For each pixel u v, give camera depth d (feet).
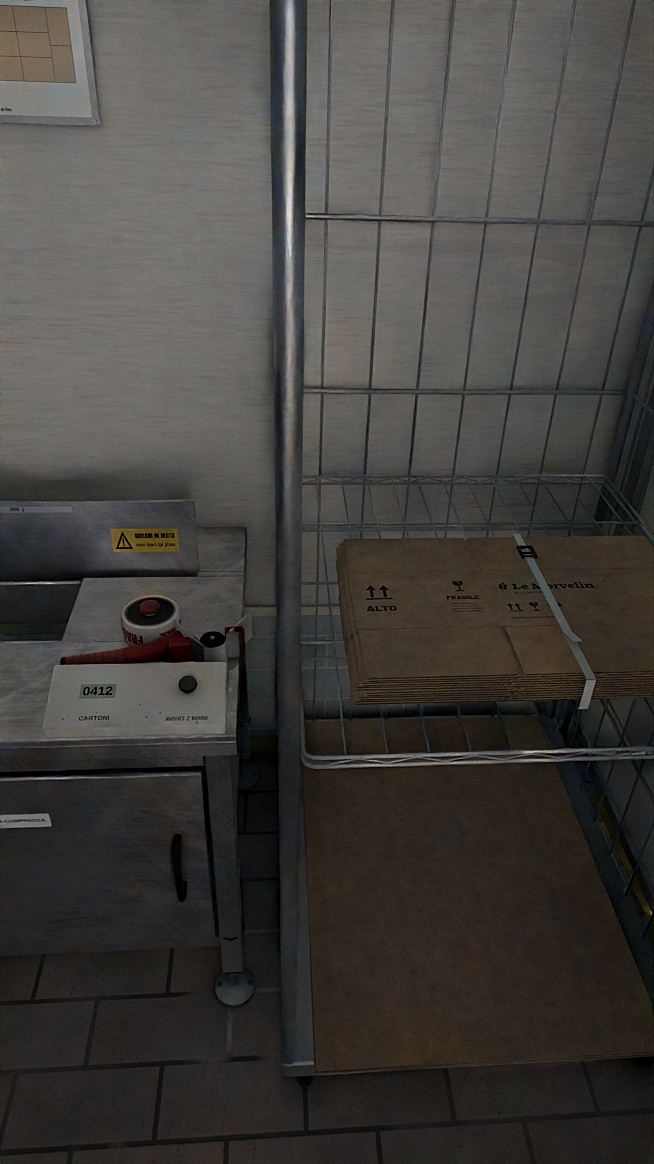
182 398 4.915
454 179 4.323
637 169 4.358
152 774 3.790
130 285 4.518
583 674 3.232
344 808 5.533
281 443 2.175
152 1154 4.262
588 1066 4.708
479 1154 4.310
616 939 4.764
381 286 4.617
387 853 5.230
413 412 5.073
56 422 4.947
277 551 2.395
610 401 5.124
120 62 3.922
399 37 3.943
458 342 4.836
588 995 4.471
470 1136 4.381
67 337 4.658
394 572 3.811
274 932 5.366
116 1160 4.234
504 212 4.436
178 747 3.678
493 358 4.908
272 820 6.153
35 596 4.735
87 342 4.682
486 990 4.477
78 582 4.697
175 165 4.193
